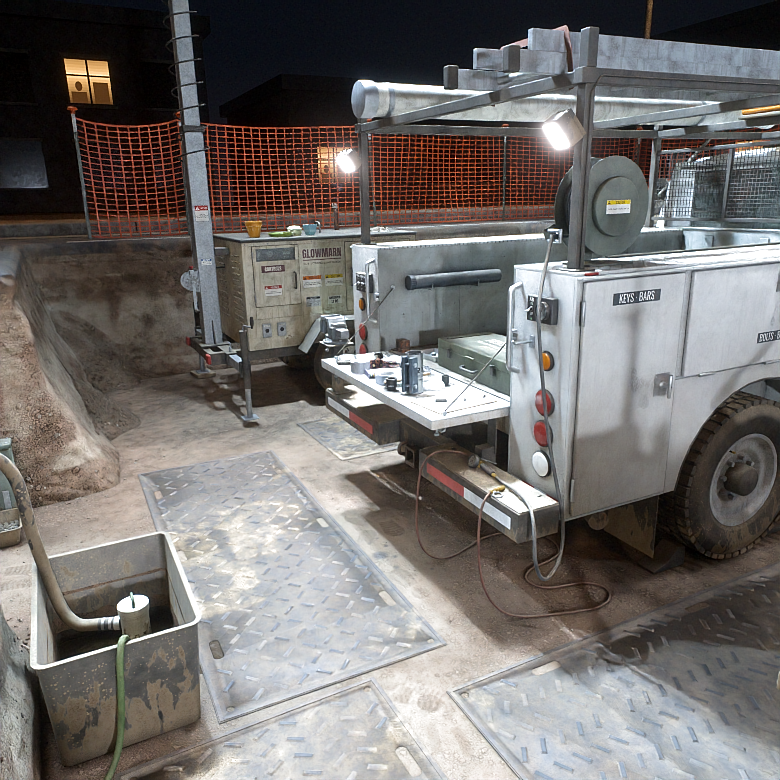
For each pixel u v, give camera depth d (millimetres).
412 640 2714
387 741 2220
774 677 2480
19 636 2817
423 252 3936
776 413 3142
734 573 3153
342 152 3878
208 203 5621
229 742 2229
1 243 6779
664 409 2740
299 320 5779
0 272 3948
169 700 2251
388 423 3629
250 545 3484
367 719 2314
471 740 2224
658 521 3250
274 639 2741
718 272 2686
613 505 2777
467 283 4038
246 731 2276
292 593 3054
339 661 2603
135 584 2798
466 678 2504
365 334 4097
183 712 2290
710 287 2686
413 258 3916
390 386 3138
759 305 2846
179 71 5303
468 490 2857
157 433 5207
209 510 3887
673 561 3193
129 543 2755
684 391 2801
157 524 3729
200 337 6302
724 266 2725
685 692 2412
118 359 6686
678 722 2278
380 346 3959
